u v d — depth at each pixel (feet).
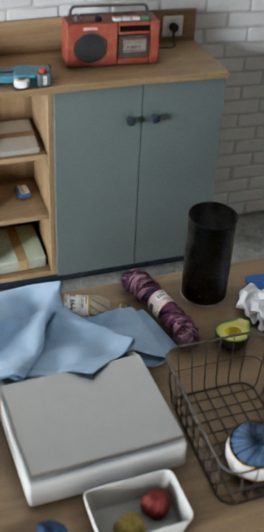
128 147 8.737
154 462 3.803
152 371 4.541
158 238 9.722
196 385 4.457
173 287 5.210
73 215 9.080
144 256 9.832
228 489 3.824
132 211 9.325
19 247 9.701
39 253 9.615
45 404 3.909
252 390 4.436
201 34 9.366
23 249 9.668
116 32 8.192
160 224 9.591
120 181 8.995
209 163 9.247
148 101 8.443
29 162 9.648
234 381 4.493
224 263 4.854
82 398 3.956
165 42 9.178
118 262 9.754
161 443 3.750
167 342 4.744
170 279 5.282
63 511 3.694
